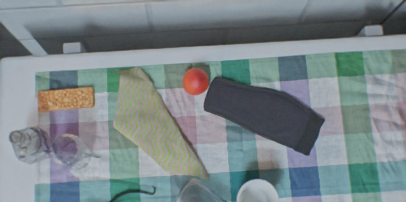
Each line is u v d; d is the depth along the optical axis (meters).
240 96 1.094
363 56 1.133
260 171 1.075
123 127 1.075
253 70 1.124
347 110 1.106
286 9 1.308
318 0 1.266
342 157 1.083
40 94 1.092
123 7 1.233
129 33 1.401
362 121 1.101
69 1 1.181
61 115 1.098
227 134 1.092
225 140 1.089
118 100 1.098
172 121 1.082
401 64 1.130
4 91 1.109
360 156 1.084
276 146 1.087
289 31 1.465
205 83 1.073
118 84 1.114
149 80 1.100
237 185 1.067
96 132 1.090
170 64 1.125
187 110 1.103
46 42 1.428
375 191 1.067
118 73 1.119
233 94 1.095
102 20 1.302
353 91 1.115
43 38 1.397
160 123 1.079
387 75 1.124
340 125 1.098
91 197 1.059
